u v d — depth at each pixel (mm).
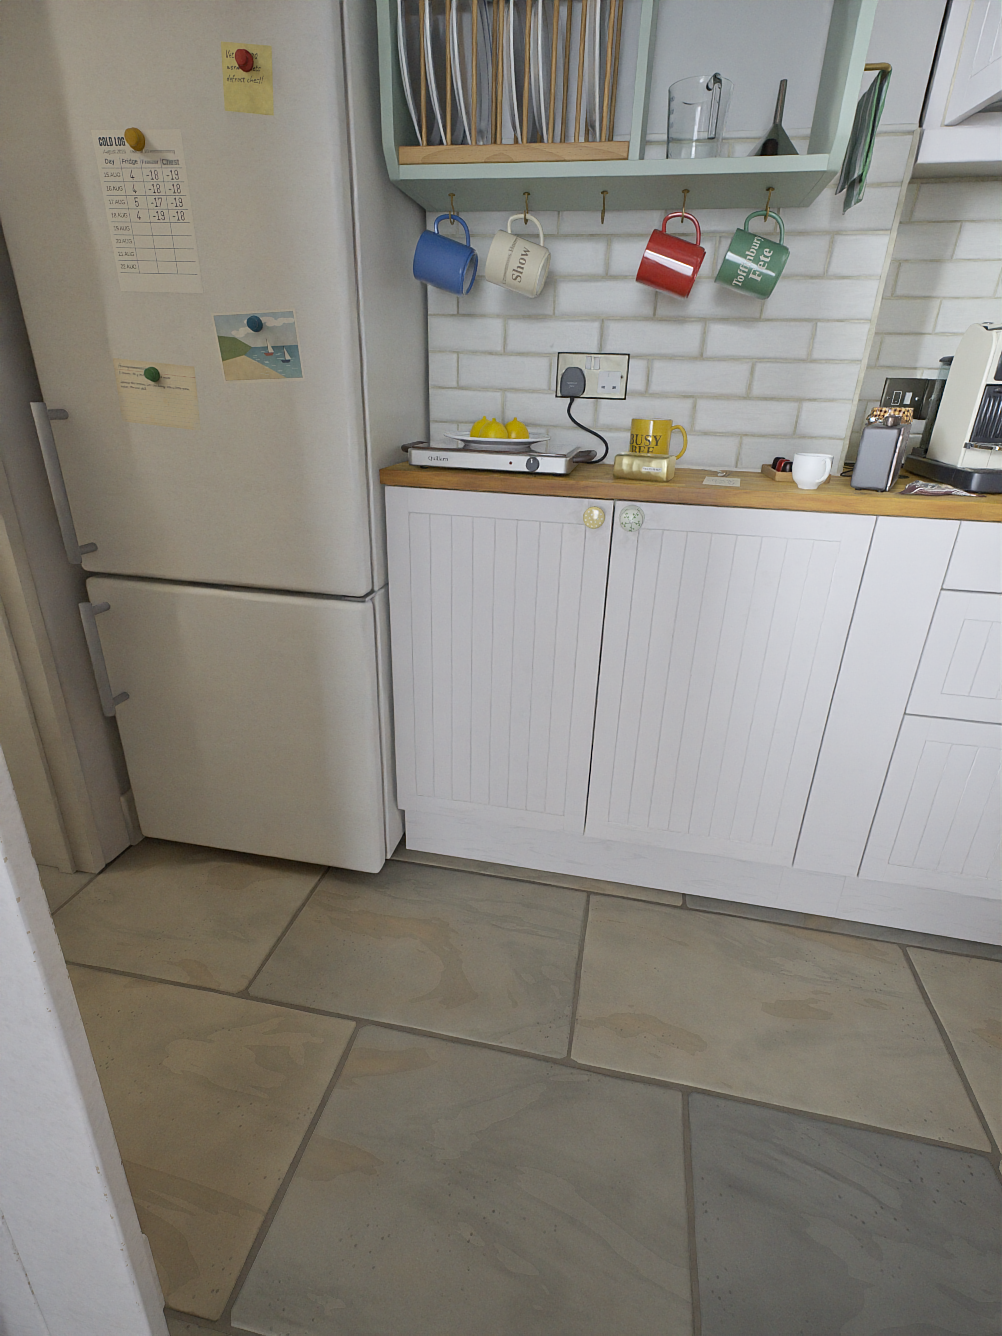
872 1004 1265
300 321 1066
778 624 1198
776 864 1384
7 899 447
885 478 1110
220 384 1129
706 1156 1006
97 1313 651
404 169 1093
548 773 1409
